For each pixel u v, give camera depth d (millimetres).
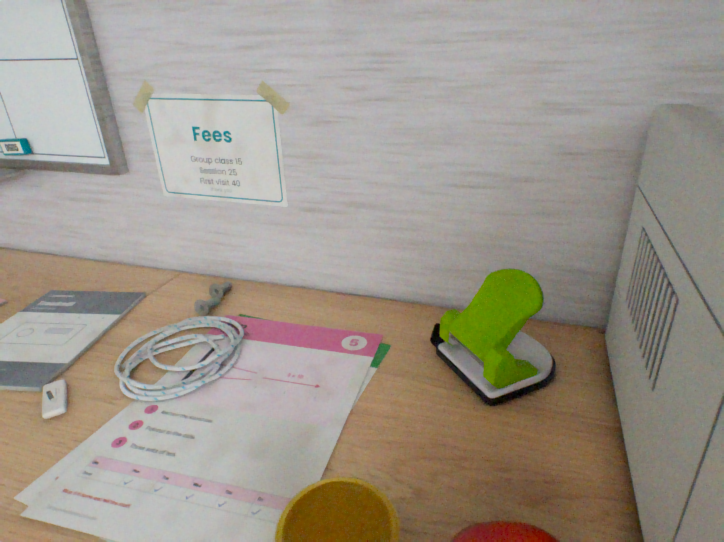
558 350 549
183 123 669
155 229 771
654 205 397
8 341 595
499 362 452
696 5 444
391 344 570
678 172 343
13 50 694
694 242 295
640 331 394
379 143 593
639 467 357
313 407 475
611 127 506
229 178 683
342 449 428
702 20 447
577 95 504
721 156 273
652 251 380
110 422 469
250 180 674
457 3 503
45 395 493
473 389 487
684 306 299
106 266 801
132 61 656
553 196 553
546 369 492
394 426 451
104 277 763
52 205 822
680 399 289
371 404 479
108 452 433
